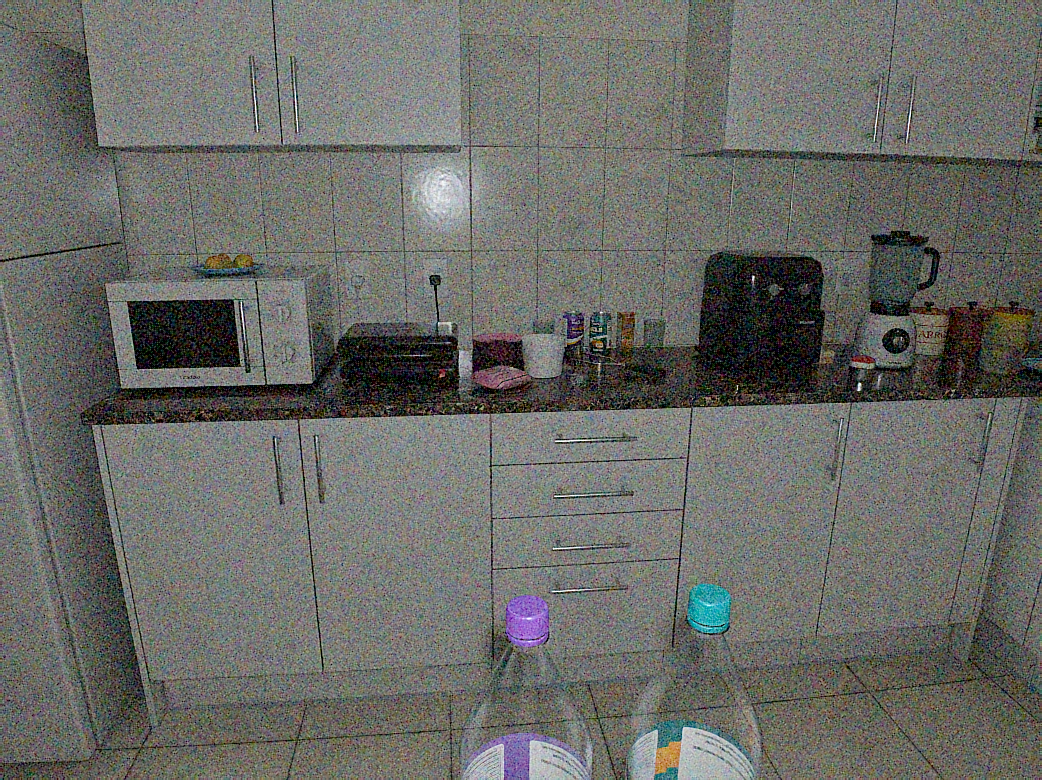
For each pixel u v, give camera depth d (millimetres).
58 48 1537
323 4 1538
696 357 2013
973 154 1779
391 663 1780
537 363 1758
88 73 1677
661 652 1946
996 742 1707
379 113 1618
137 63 1526
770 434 1719
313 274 1700
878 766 1645
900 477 1800
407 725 1789
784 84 1675
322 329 1800
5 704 1520
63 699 1532
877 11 1649
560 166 1990
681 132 2001
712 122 1768
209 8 1513
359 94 1601
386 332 1739
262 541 1644
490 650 1803
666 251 2095
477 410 1571
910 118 1690
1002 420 1789
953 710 1825
